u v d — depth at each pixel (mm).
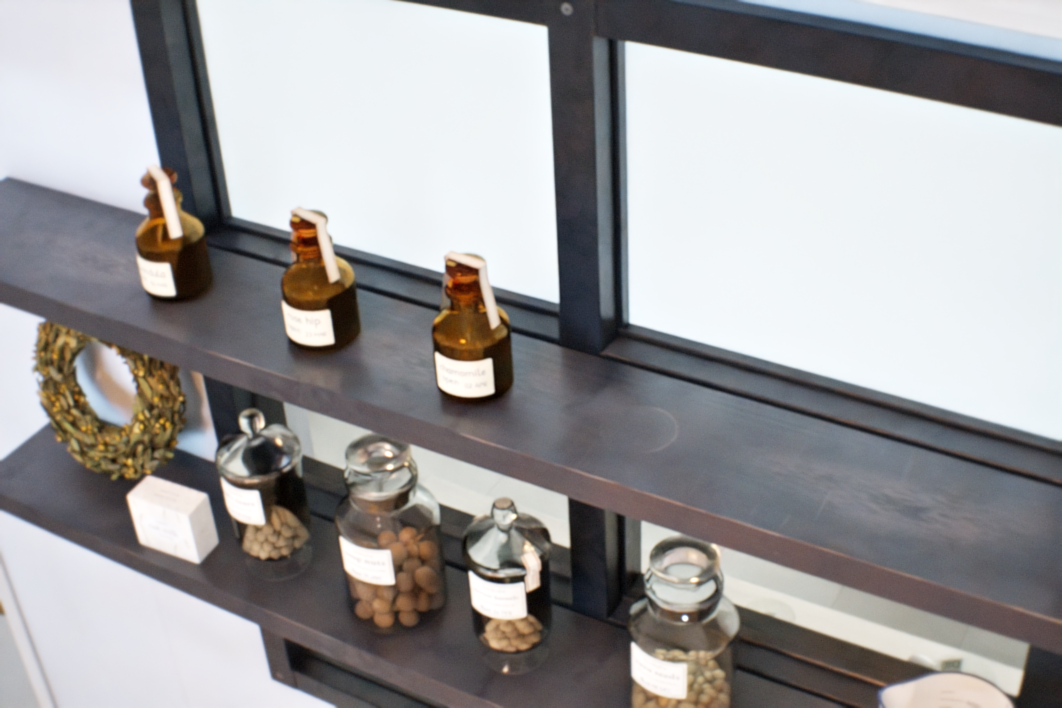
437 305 1216
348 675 1628
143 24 1212
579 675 1267
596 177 1066
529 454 1059
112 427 1493
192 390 1482
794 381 1110
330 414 1145
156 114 1262
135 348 1230
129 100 1301
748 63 956
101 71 1299
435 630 1318
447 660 1288
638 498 1026
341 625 1327
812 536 975
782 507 1000
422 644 1304
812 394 1097
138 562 1417
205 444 1521
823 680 1245
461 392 1097
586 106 1036
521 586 1206
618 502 1038
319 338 1157
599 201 1080
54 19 1295
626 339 1165
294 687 1655
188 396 1491
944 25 894
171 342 1199
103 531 1441
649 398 1106
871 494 1007
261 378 1164
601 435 1073
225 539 1427
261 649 1685
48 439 1566
